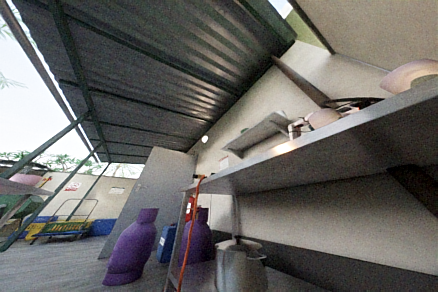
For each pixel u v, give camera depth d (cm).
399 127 24.8
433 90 18.3
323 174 56.9
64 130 179.6
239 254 57.4
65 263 128.0
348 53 82.8
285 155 36.9
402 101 20.4
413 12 34.0
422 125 24.3
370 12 43.7
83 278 98.5
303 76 117.1
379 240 49.5
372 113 22.9
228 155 177.0
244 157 144.1
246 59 170.4
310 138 30.7
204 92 213.1
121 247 101.3
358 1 43.3
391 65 61.0
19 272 109.6
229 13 126.9
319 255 60.4
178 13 123.7
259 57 169.4
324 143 30.5
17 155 484.5
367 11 44.2
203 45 150.4
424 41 38.8
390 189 52.0
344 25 60.3
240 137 123.6
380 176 55.6
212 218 149.5
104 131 286.8
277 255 75.4
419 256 41.9
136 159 461.7
